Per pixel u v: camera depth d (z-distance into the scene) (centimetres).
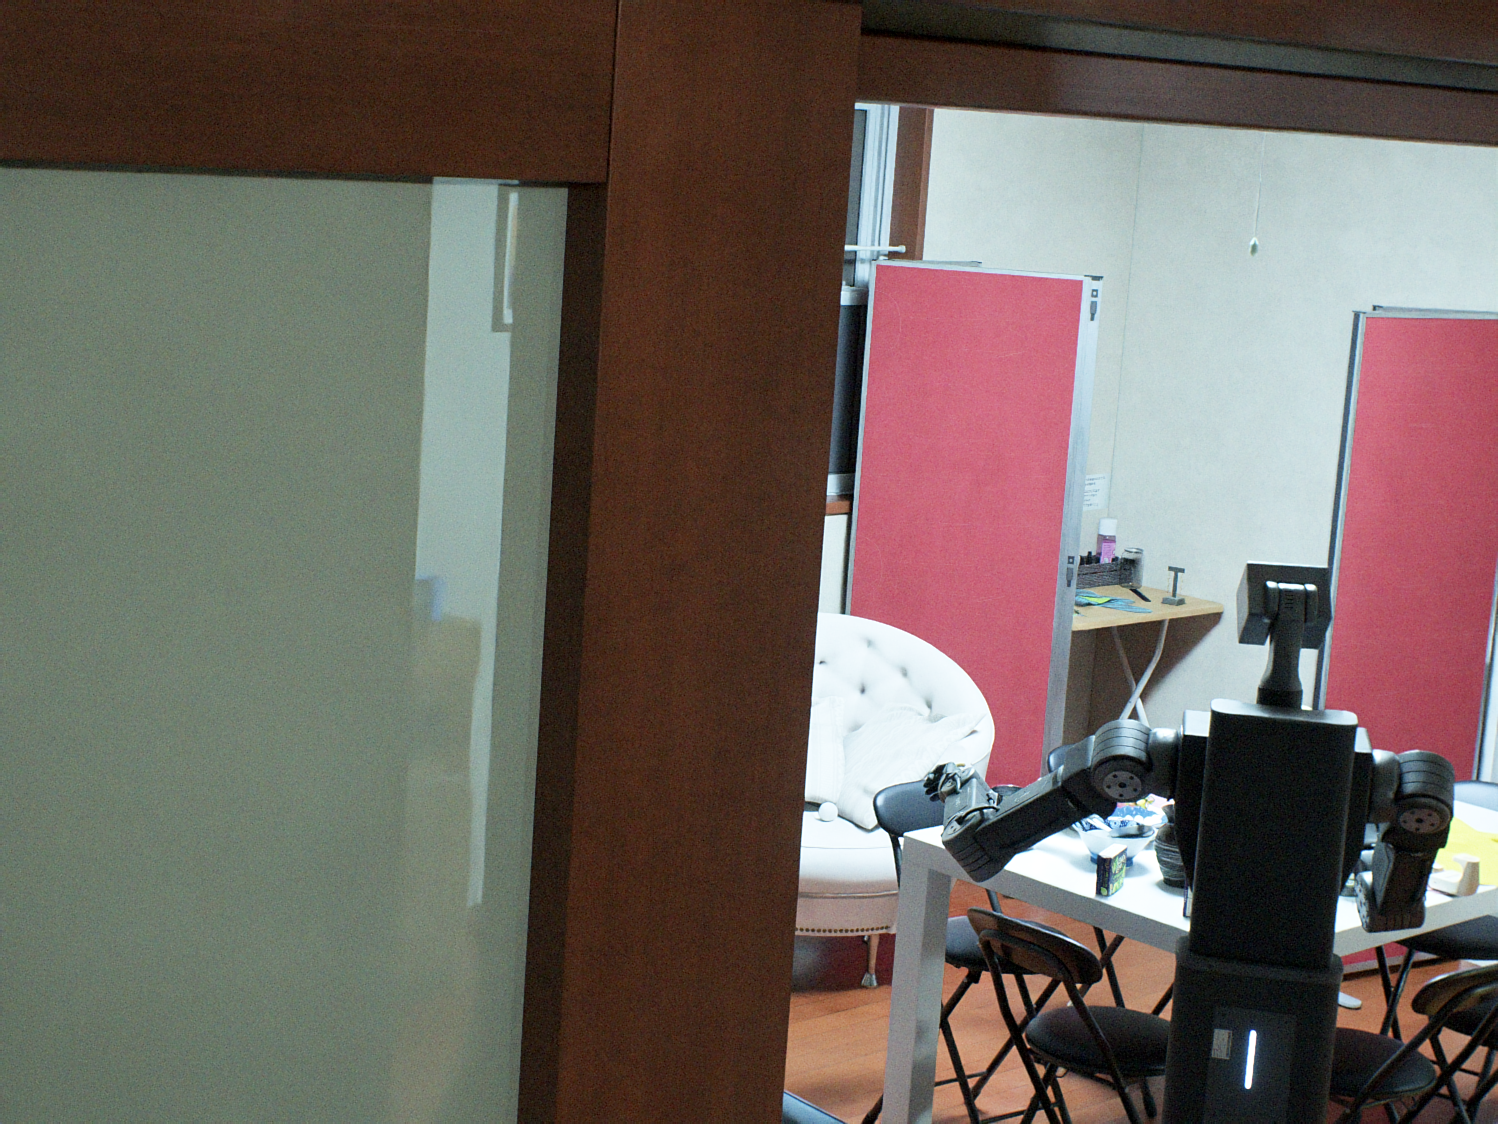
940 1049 576.8
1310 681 732.2
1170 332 759.8
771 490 62.1
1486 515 641.2
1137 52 74.9
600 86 56.6
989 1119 508.3
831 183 61.7
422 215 55.7
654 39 57.4
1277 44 79.2
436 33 53.5
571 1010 60.6
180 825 54.2
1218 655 754.8
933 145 704.8
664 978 62.4
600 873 60.4
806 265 61.6
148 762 53.4
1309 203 722.1
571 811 59.6
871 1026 588.4
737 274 60.2
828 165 61.6
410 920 58.7
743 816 63.3
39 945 52.4
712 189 59.3
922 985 487.2
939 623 701.1
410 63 53.2
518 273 57.7
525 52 55.1
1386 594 626.6
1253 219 736.0
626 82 57.1
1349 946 447.9
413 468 56.7
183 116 50.0
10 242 49.5
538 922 60.8
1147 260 764.2
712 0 58.3
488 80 54.6
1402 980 553.8
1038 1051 458.3
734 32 58.9
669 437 59.6
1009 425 689.6
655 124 57.8
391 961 58.5
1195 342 753.5
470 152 54.6
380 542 56.4
